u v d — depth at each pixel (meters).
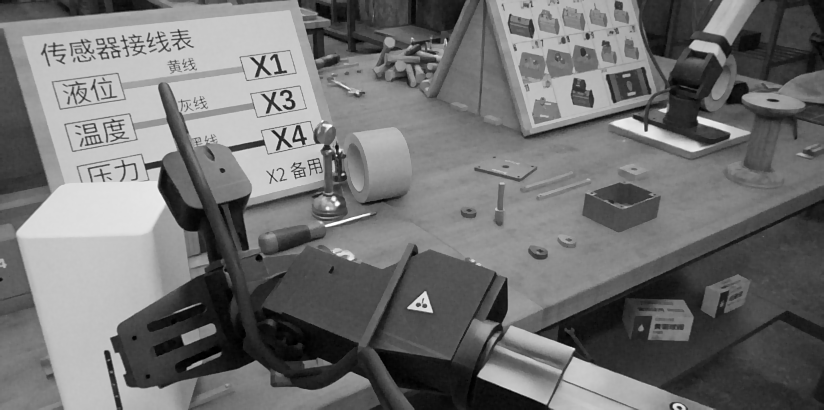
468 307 0.336
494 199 1.157
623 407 0.304
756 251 2.660
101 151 1.003
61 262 0.566
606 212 1.062
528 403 0.302
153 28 1.064
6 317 0.835
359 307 0.344
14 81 1.056
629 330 1.781
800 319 1.878
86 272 0.572
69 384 0.621
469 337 0.325
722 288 1.851
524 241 1.024
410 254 0.360
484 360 0.317
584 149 1.377
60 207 0.601
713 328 1.822
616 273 0.943
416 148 1.372
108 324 0.596
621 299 1.944
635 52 1.629
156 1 4.478
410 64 1.839
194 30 1.096
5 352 0.774
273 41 1.163
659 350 1.734
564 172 1.267
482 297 0.338
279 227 1.057
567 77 1.504
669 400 0.310
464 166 1.289
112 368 0.617
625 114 1.586
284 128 1.152
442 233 1.044
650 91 1.638
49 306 0.583
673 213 1.116
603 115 1.530
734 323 1.843
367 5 6.548
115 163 1.010
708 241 1.055
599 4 1.587
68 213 0.591
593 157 1.338
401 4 6.085
